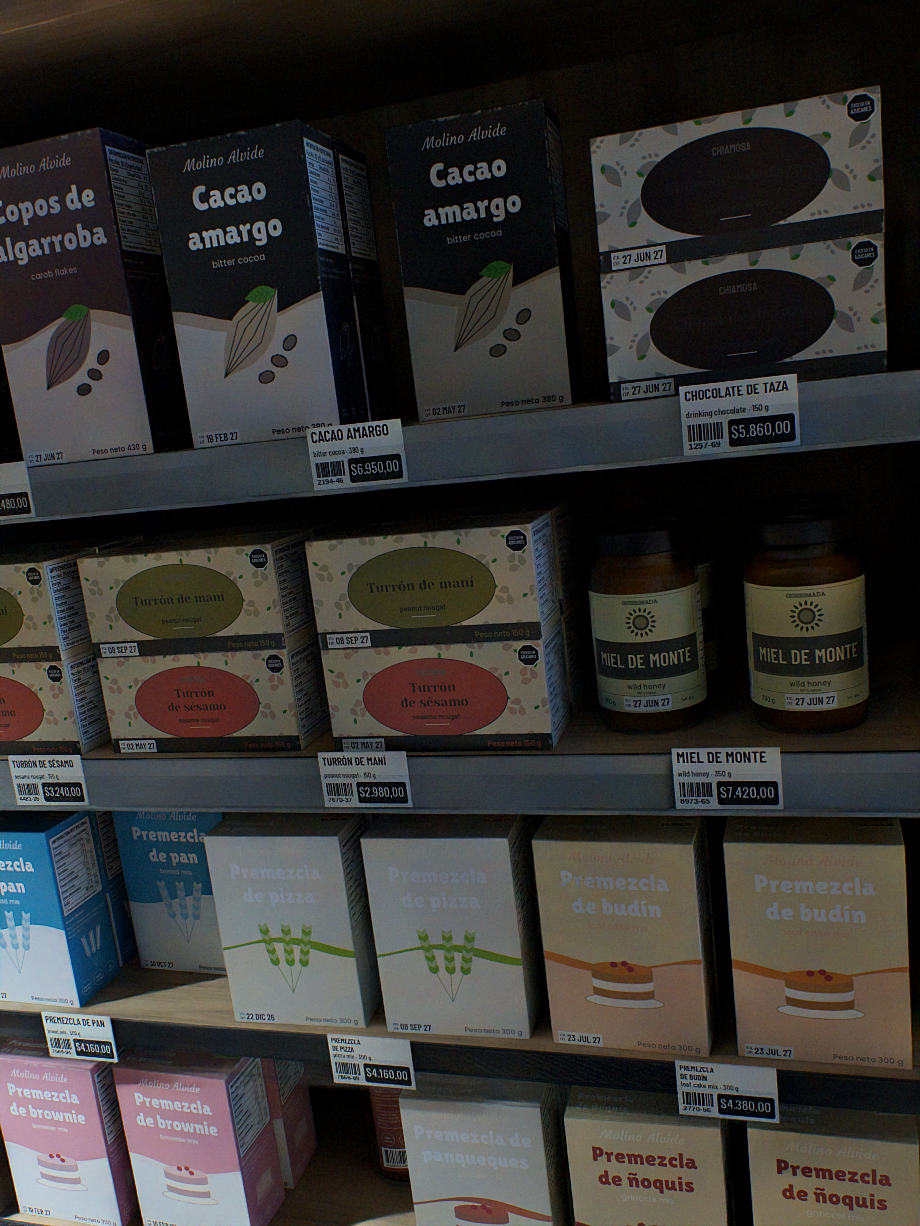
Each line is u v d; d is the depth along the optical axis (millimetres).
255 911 780
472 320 701
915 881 896
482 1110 764
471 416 708
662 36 842
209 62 778
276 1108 898
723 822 1005
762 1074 676
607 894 697
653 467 950
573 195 919
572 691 743
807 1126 702
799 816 692
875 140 560
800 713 652
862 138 561
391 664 702
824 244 578
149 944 895
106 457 734
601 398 793
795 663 644
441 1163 783
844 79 841
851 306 581
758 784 636
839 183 569
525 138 668
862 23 829
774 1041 687
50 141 694
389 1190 899
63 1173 896
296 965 781
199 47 744
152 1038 822
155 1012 833
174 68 782
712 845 759
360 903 782
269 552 714
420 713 704
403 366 996
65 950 843
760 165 577
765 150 575
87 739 798
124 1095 863
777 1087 681
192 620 742
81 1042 838
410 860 734
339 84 867
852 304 581
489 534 663
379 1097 882
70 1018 836
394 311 987
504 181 677
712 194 587
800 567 634
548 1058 725
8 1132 905
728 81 865
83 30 688
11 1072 888
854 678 647
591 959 711
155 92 832
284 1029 789
